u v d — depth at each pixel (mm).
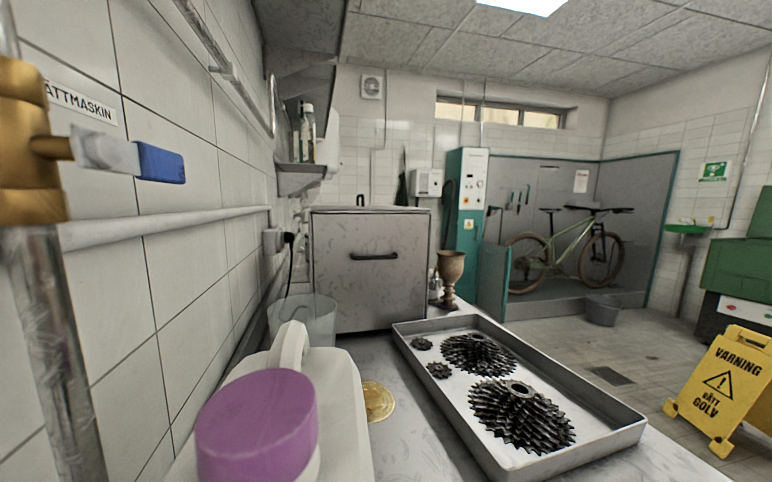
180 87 284
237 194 485
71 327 112
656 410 1514
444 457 321
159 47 247
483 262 2833
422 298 621
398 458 319
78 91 160
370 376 468
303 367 188
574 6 1786
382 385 445
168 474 115
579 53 2342
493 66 2585
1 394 117
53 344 107
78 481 118
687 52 2305
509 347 551
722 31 2022
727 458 1231
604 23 1949
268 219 761
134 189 207
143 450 210
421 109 2821
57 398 110
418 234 589
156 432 227
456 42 2205
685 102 2669
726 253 2057
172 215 230
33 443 129
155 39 241
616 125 3279
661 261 2881
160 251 240
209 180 357
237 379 124
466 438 331
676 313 2739
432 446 335
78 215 157
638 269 3070
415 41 2198
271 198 870
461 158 2660
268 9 665
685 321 2679
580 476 301
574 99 3225
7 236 96
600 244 3472
